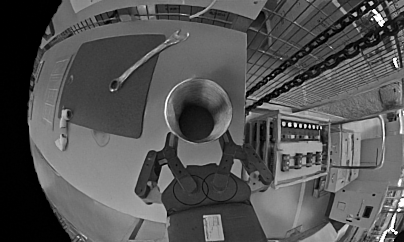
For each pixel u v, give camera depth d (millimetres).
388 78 362
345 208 1055
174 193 89
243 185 107
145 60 198
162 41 221
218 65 253
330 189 1151
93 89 155
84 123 137
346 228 1184
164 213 166
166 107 108
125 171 161
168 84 216
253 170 131
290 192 1236
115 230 523
